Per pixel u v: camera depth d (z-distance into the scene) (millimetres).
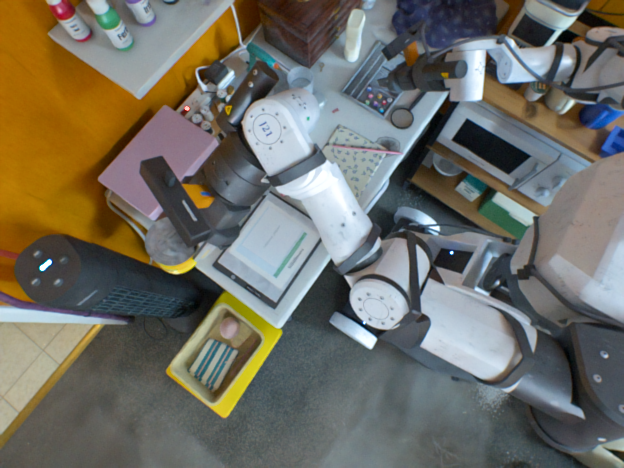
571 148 1003
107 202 1050
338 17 1080
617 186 516
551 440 496
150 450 1528
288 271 969
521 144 1141
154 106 1033
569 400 434
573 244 508
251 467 1509
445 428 1541
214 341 1386
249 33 1202
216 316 1380
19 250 928
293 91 490
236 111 477
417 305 459
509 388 465
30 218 900
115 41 649
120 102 926
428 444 1526
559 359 446
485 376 476
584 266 483
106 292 893
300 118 447
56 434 1547
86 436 1544
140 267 1105
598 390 410
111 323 1537
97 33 685
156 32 685
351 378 1595
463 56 767
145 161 480
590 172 566
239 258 979
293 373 1602
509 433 1534
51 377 1602
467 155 1347
